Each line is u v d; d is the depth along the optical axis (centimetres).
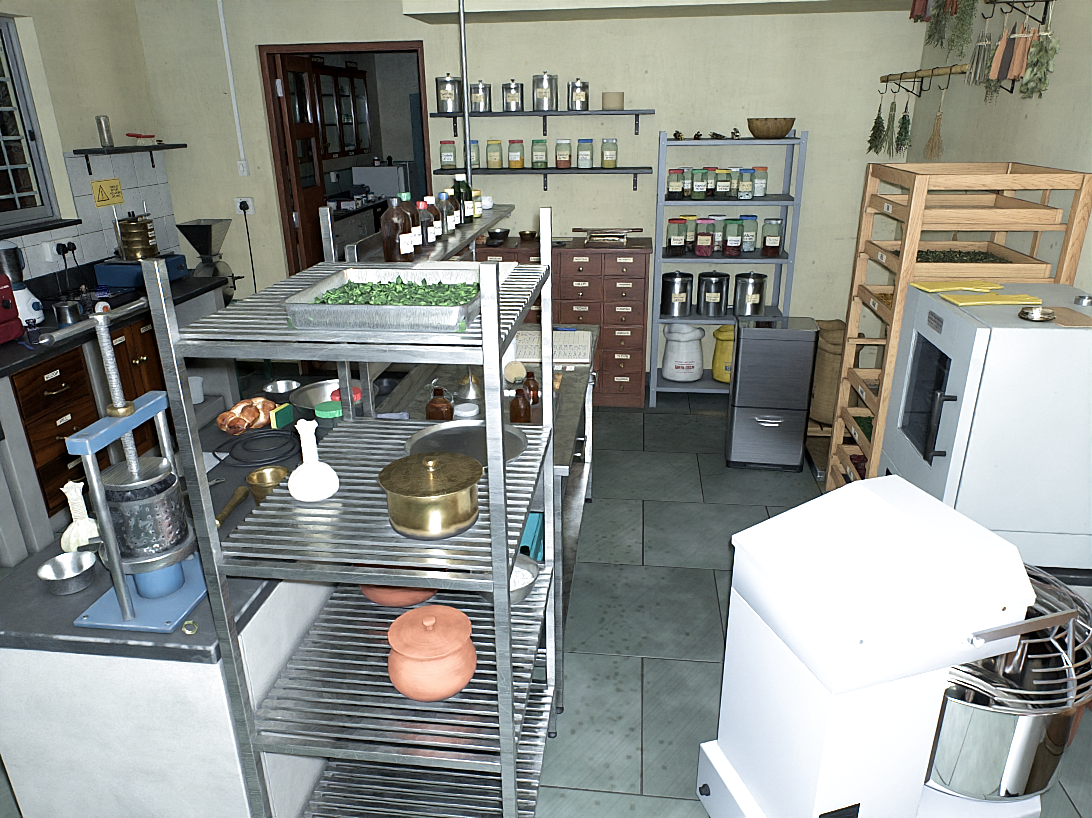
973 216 267.8
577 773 213.7
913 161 430.6
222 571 134.0
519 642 173.6
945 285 259.4
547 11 396.9
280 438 229.1
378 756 145.4
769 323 373.3
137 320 377.7
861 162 446.5
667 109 449.2
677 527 338.5
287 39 461.4
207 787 153.4
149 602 150.6
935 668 149.1
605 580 301.0
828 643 142.5
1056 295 248.3
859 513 164.1
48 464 330.8
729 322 450.1
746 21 427.6
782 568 158.2
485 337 112.0
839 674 141.6
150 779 154.7
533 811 178.6
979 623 148.1
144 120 477.5
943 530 152.8
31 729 153.7
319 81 662.2
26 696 150.5
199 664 141.7
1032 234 296.9
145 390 392.7
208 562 133.4
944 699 161.3
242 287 523.4
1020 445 224.7
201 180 499.7
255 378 538.4
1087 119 262.6
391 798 182.6
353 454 174.0
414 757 144.4
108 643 142.0
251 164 491.8
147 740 150.7
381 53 874.7
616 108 437.4
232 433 230.2
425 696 151.3
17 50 394.0
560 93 453.3
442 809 179.5
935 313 245.0
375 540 138.8
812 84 434.9
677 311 457.7
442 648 150.9
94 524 170.1
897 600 141.1
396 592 179.7
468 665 154.8
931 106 406.2
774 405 376.9
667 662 256.0
